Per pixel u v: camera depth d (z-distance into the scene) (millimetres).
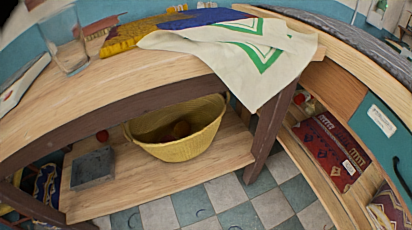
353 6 694
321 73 404
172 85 289
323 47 285
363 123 321
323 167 692
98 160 680
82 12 355
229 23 272
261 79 279
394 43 927
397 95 178
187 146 556
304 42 274
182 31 244
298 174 950
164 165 674
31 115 152
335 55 284
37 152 229
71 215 508
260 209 830
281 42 251
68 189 580
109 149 662
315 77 432
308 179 705
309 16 391
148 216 800
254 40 245
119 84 198
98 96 194
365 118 310
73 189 548
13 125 143
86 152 711
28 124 149
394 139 240
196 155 669
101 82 182
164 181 630
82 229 578
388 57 248
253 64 251
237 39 246
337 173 637
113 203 563
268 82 288
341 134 781
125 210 811
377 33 996
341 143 742
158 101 302
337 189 634
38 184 574
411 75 203
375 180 667
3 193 207
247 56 238
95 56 258
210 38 249
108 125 288
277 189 896
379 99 257
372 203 525
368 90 281
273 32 288
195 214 817
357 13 753
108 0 376
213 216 812
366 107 298
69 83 194
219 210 831
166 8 505
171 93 301
